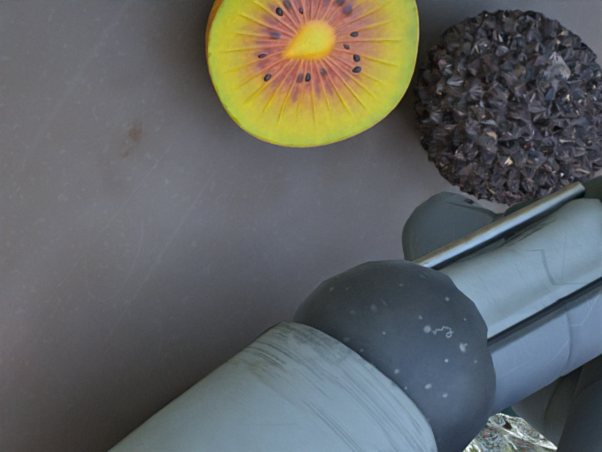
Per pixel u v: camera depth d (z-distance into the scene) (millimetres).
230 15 294
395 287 132
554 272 141
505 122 307
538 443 339
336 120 311
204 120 326
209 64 298
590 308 139
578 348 140
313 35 300
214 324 340
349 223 348
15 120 308
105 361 332
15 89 307
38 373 326
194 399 126
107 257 325
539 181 314
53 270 321
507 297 138
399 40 306
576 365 143
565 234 142
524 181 314
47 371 327
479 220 194
